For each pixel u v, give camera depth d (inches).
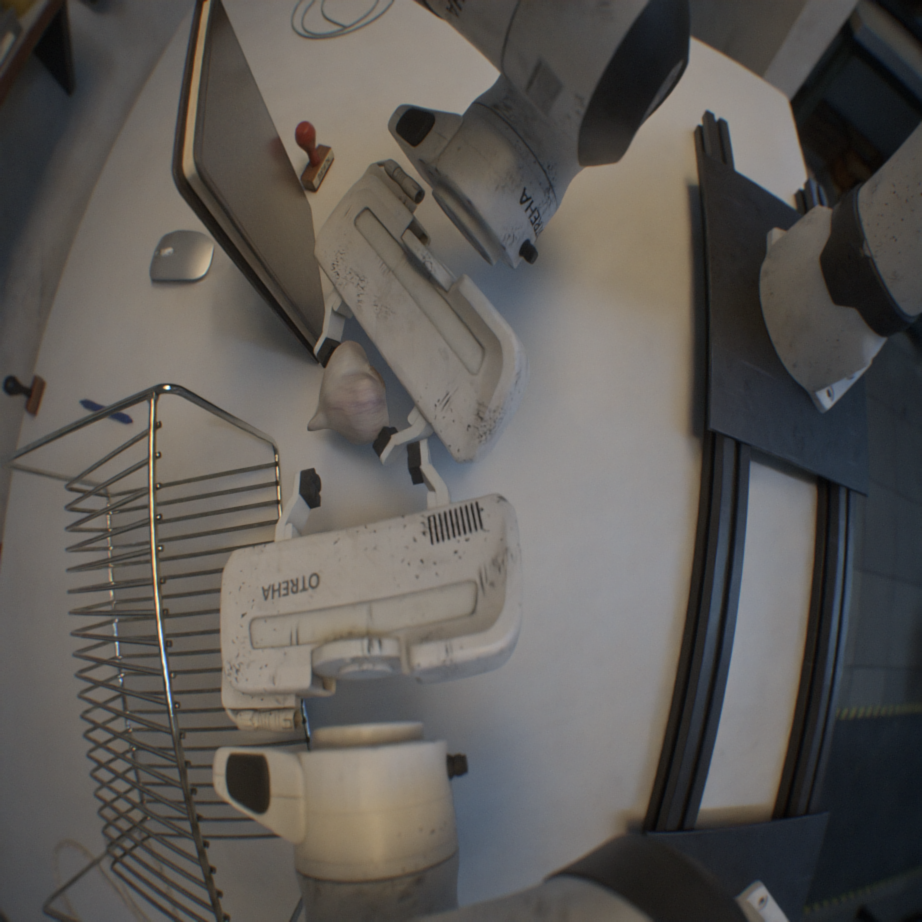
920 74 17.38
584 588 13.59
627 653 13.22
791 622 13.16
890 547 42.57
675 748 12.02
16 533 13.70
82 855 10.90
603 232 15.67
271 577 8.18
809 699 11.98
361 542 8.37
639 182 16.13
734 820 11.92
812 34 20.98
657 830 10.67
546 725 12.89
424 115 8.95
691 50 18.04
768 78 27.31
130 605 13.36
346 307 11.28
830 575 12.22
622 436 14.38
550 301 15.16
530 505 14.03
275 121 16.89
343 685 13.11
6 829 10.82
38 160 17.04
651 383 14.68
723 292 13.35
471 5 5.33
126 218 16.39
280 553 8.43
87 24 17.02
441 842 5.50
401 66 17.28
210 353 14.98
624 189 16.05
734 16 31.70
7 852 10.56
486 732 12.87
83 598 13.33
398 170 10.49
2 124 13.28
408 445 9.87
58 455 14.37
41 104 15.76
